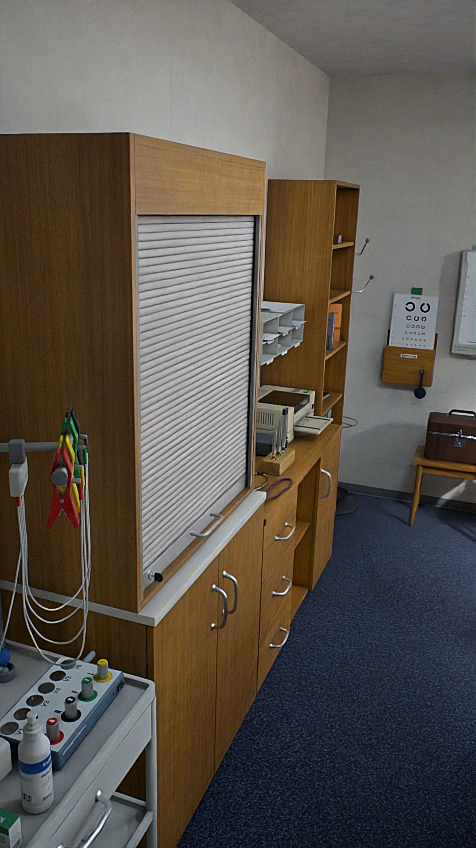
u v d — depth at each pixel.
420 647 3.049
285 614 2.869
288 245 3.327
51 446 1.226
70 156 1.377
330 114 4.118
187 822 2.037
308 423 3.261
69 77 1.773
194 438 1.870
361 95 4.029
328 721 2.593
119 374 1.471
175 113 2.334
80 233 1.415
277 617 2.747
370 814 2.198
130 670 1.685
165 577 1.755
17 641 1.798
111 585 1.634
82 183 1.383
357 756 2.431
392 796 2.268
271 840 2.099
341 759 2.416
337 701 2.700
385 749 2.466
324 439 3.237
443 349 4.246
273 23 2.921
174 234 1.600
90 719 1.392
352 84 4.031
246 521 2.196
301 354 3.449
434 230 4.083
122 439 1.513
